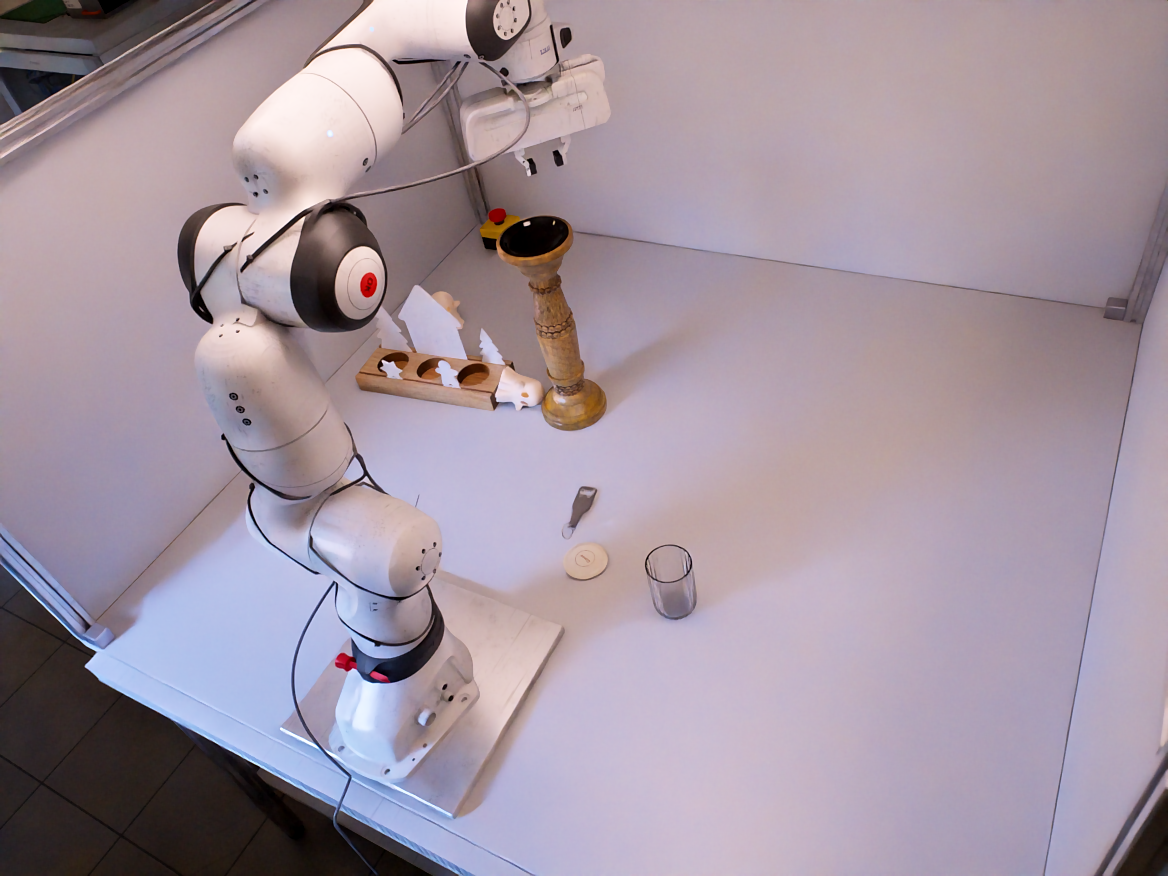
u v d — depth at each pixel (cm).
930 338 162.6
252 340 84.7
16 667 251.8
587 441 159.2
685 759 116.0
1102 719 86.2
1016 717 112.7
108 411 143.0
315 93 85.1
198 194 148.3
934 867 102.5
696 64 165.0
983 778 108.3
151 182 140.6
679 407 161.2
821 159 166.2
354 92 87.0
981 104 146.4
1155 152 139.4
